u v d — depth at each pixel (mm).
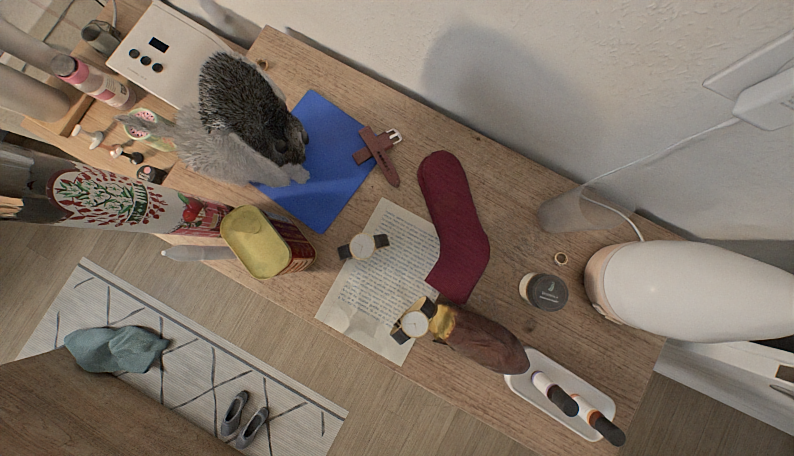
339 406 1114
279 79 342
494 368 258
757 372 260
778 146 188
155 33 361
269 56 345
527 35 205
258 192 327
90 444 869
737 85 161
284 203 322
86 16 512
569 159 317
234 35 466
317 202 322
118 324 1143
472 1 202
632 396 304
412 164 331
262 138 209
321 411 1108
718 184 243
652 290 226
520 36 208
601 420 253
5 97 367
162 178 420
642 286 234
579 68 208
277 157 240
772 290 173
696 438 1102
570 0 170
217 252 278
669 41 164
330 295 314
